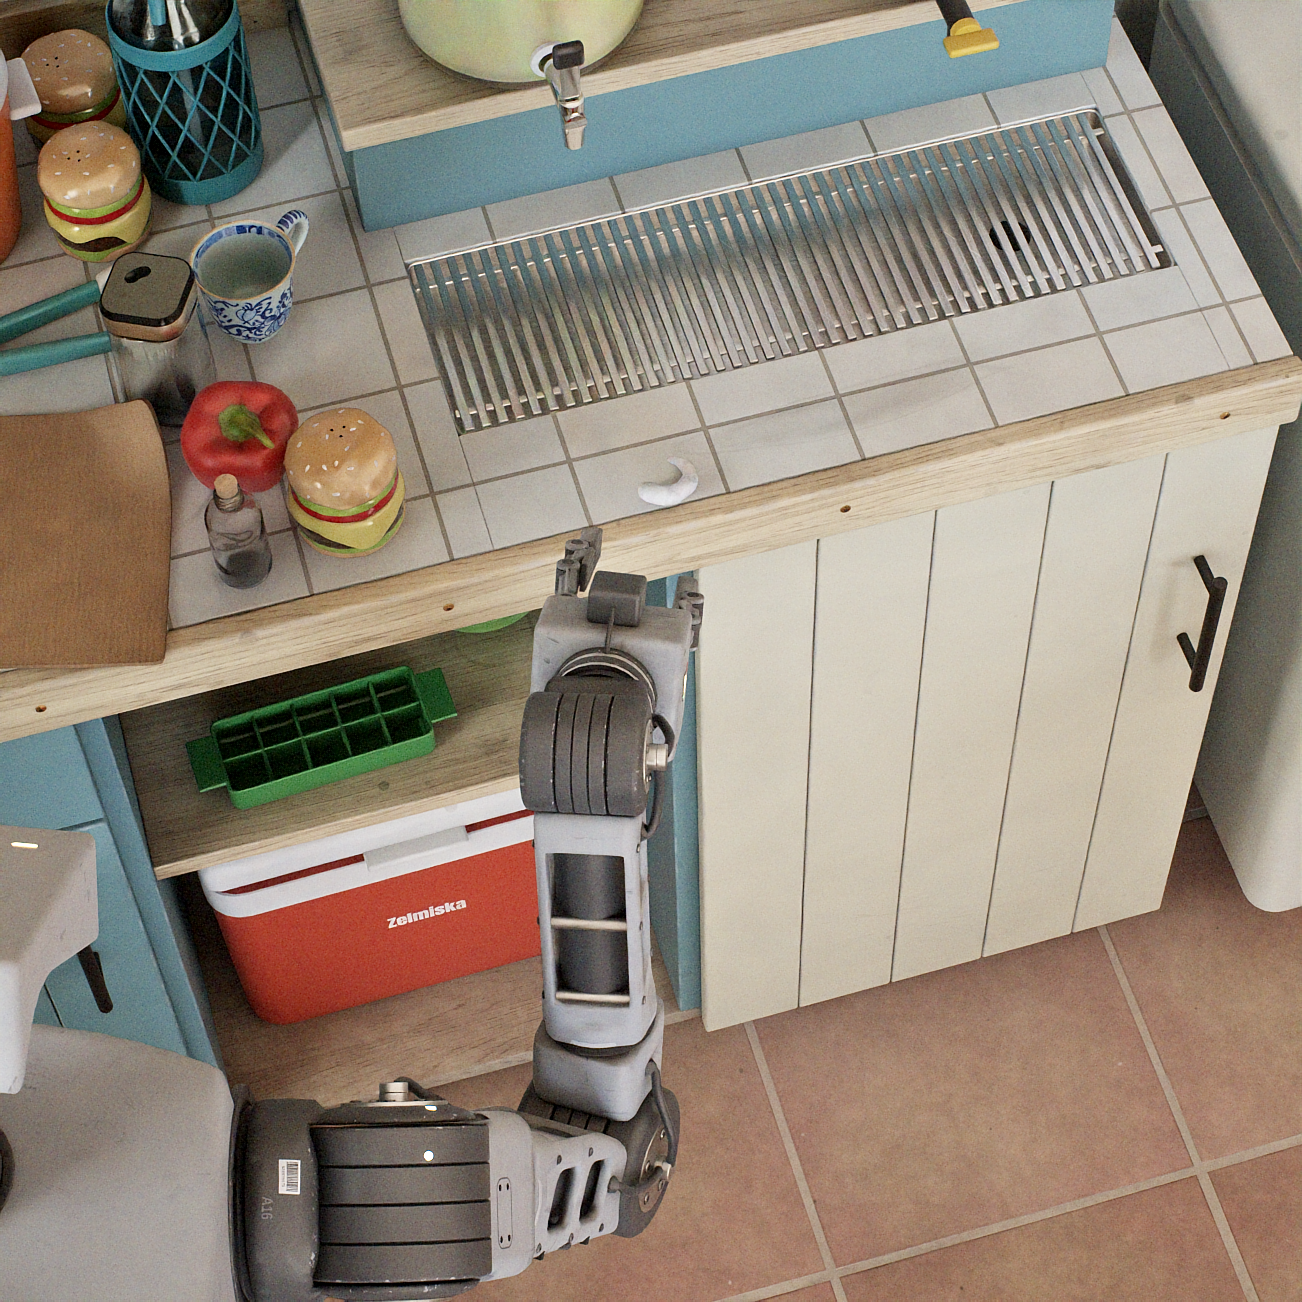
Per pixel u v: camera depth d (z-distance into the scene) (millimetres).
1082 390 2177
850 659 2345
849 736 2442
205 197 2283
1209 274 2233
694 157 2307
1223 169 2477
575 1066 1847
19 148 2332
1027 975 2924
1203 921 2950
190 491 2147
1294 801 2726
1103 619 2403
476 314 2266
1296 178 2341
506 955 2827
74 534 2123
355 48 2194
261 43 2386
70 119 2269
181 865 2377
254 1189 1547
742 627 2264
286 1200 1547
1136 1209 2788
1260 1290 2741
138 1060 1548
